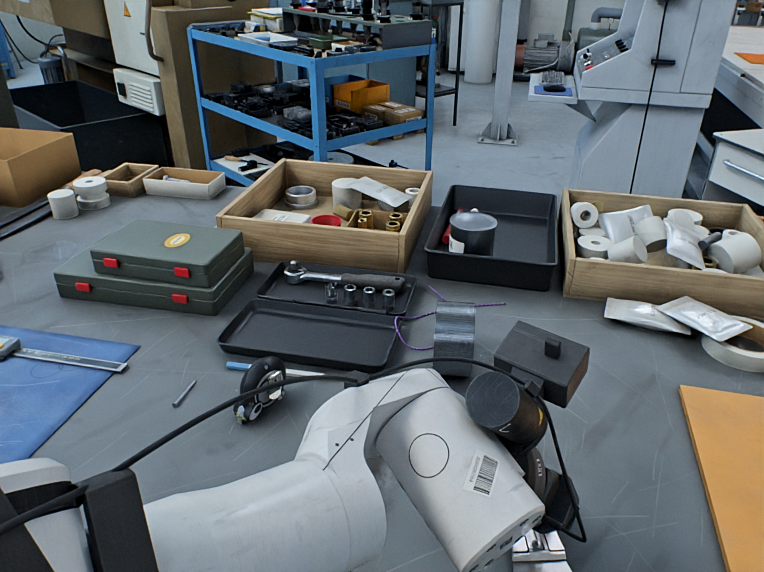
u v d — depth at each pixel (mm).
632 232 1083
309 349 823
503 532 339
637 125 2848
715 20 2537
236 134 3446
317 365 793
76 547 218
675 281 920
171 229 954
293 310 896
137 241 914
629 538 579
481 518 345
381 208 1219
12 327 855
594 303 954
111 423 696
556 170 4115
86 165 3265
